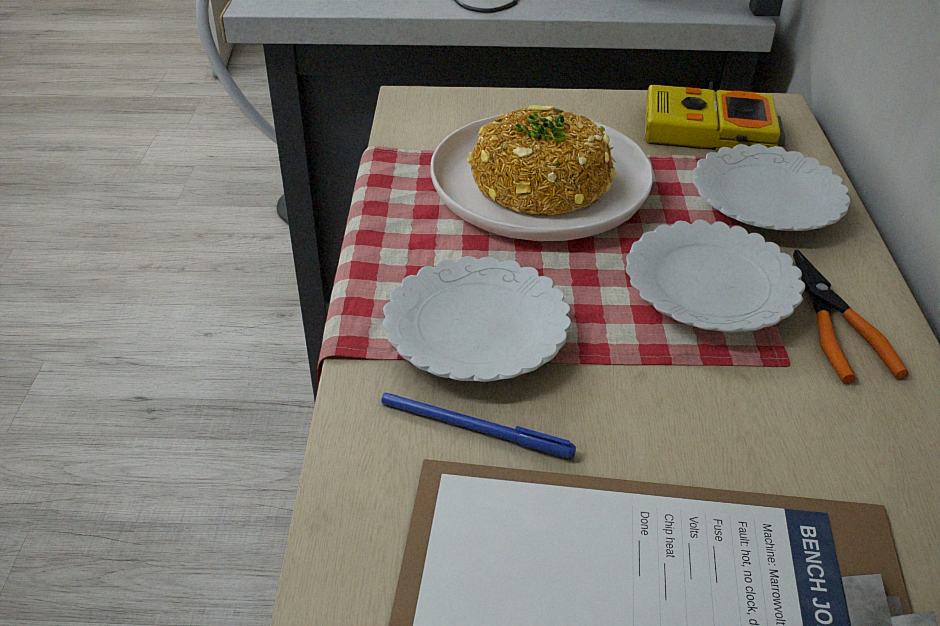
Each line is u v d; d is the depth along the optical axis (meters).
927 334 0.743
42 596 1.504
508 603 0.549
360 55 1.163
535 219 0.850
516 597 0.553
